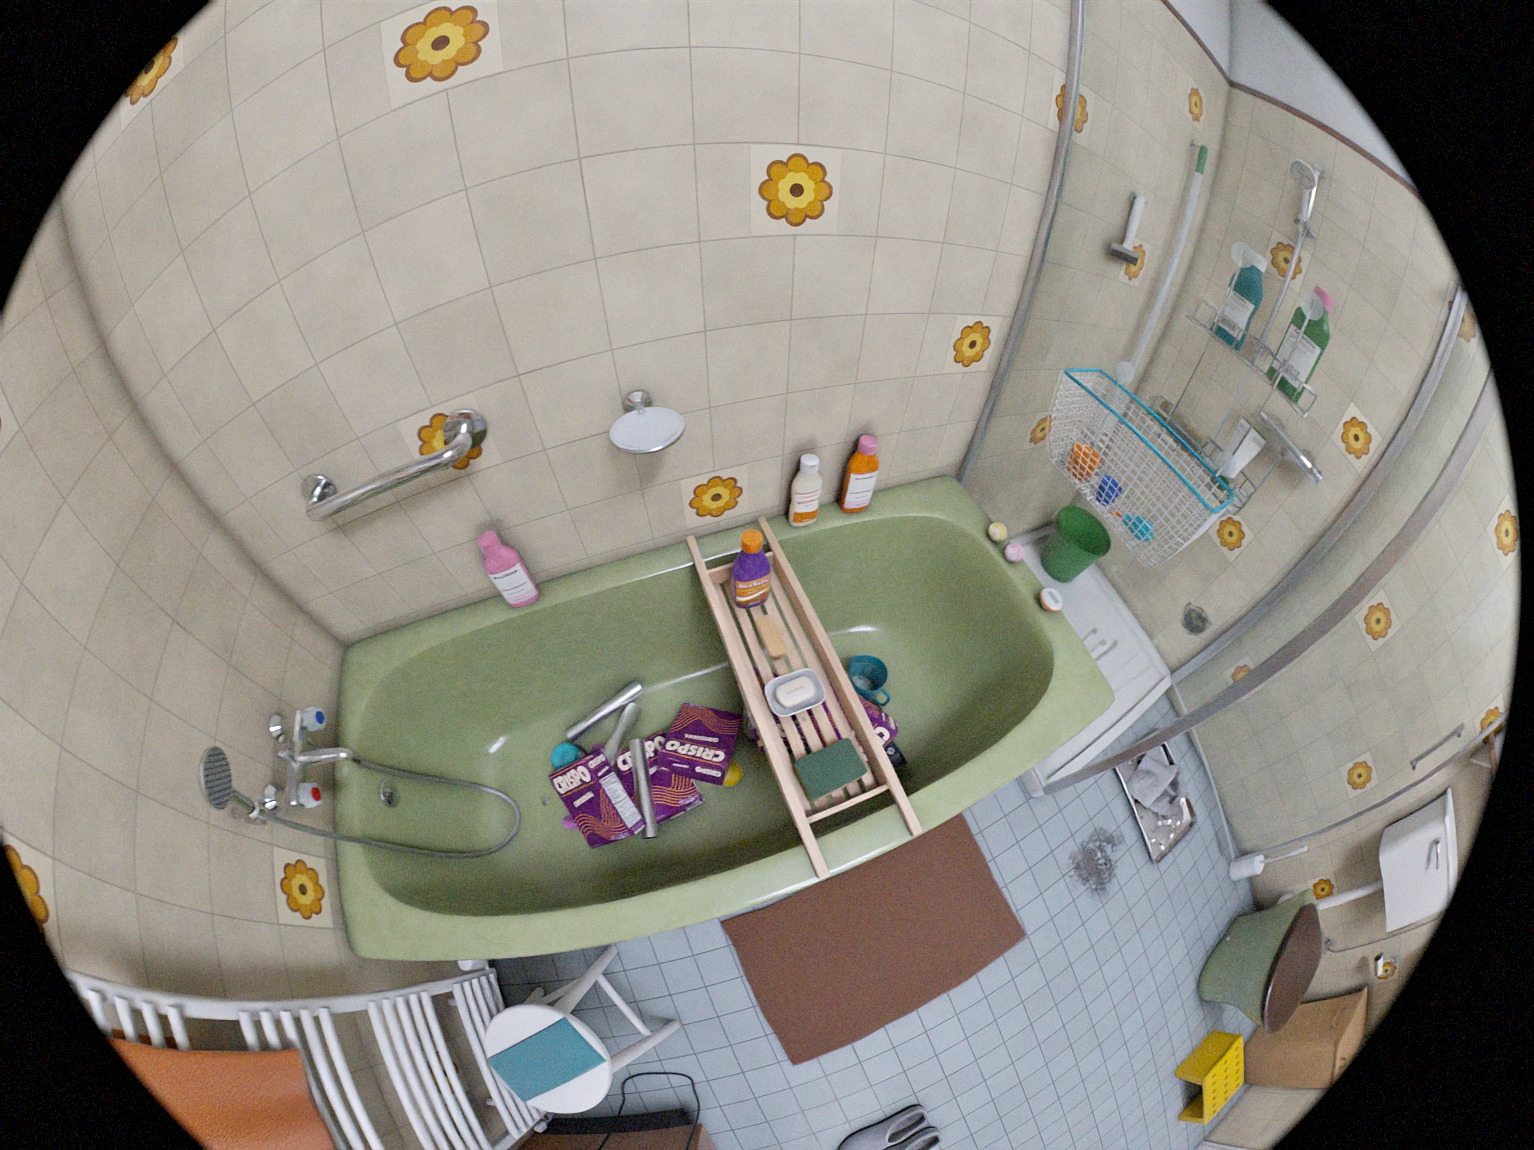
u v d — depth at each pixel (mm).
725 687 1250
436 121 257
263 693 522
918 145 449
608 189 424
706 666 1270
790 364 745
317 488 546
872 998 815
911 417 943
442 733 985
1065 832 1037
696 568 965
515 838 970
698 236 518
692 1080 674
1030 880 967
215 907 207
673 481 874
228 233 188
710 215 496
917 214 555
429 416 573
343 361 437
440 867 752
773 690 838
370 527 666
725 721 1106
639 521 926
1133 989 632
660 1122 542
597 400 679
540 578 949
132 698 201
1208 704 524
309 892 429
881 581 1245
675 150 405
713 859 911
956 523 1050
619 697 1174
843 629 1336
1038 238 611
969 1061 639
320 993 300
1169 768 1015
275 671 575
